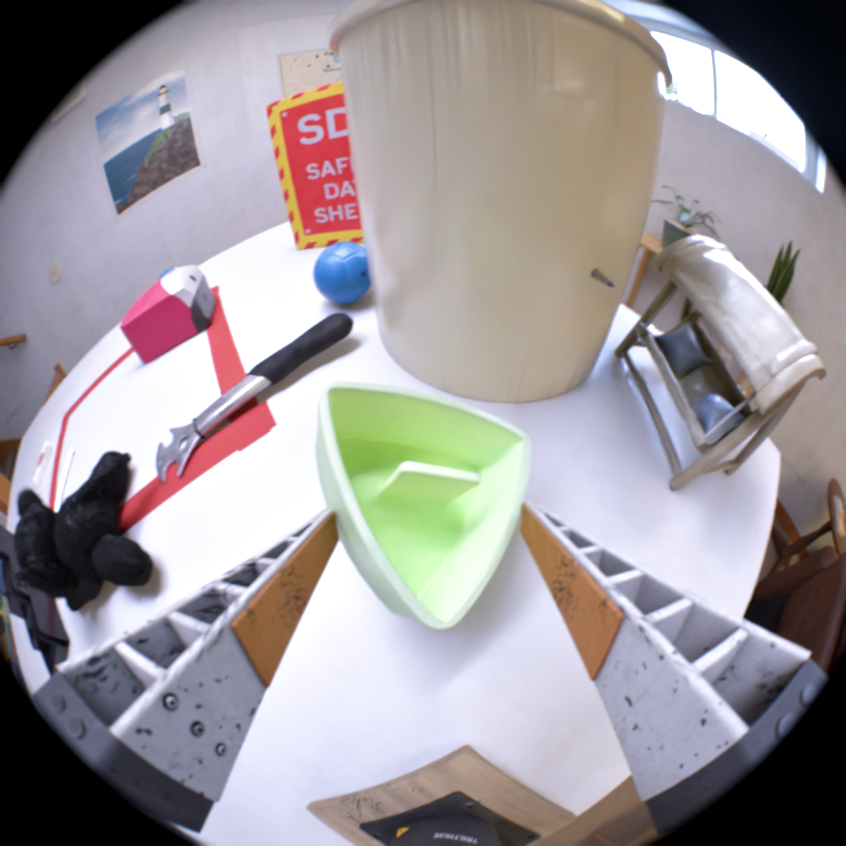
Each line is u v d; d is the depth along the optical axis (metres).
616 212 0.120
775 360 0.089
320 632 0.154
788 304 0.476
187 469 0.225
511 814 0.051
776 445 0.763
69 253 0.453
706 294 0.146
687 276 0.161
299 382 0.278
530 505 0.108
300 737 0.104
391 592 0.094
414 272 0.184
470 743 0.105
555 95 0.068
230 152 0.760
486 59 0.059
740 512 0.164
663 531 0.173
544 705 0.116
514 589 0.167
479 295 0.176
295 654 0.143
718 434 0.162
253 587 0.056
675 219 0.762
